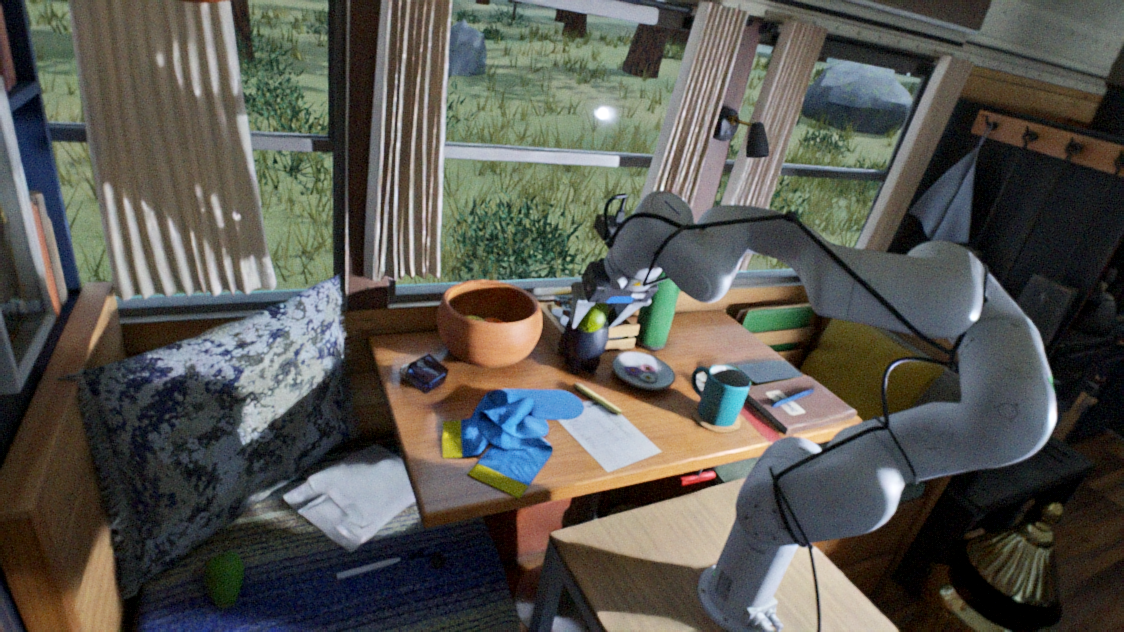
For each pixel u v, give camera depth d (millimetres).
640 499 1819
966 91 1701
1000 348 641
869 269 658
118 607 911
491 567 1103
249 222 1055
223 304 1149
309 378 1123
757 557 866
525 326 1182
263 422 1055
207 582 931
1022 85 1797
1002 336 661
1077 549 2153
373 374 1338
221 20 873
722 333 1565
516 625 1042
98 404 830
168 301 1121
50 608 677
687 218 748
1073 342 1595
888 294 646
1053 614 1363
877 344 1595
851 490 685
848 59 1504
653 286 873
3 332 607
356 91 1048
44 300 740
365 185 1132
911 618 1769
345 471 1226
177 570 986
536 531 1716
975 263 673
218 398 959
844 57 1495
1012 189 1528
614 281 809
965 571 1444
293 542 1067
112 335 1005
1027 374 604
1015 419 606
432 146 1104
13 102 758
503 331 1157
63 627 696
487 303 1342
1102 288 1636
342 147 1104
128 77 874
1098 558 2127
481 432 1049
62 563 696
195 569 983
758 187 1480
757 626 900
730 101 1382
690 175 1375
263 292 1208
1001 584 1381
